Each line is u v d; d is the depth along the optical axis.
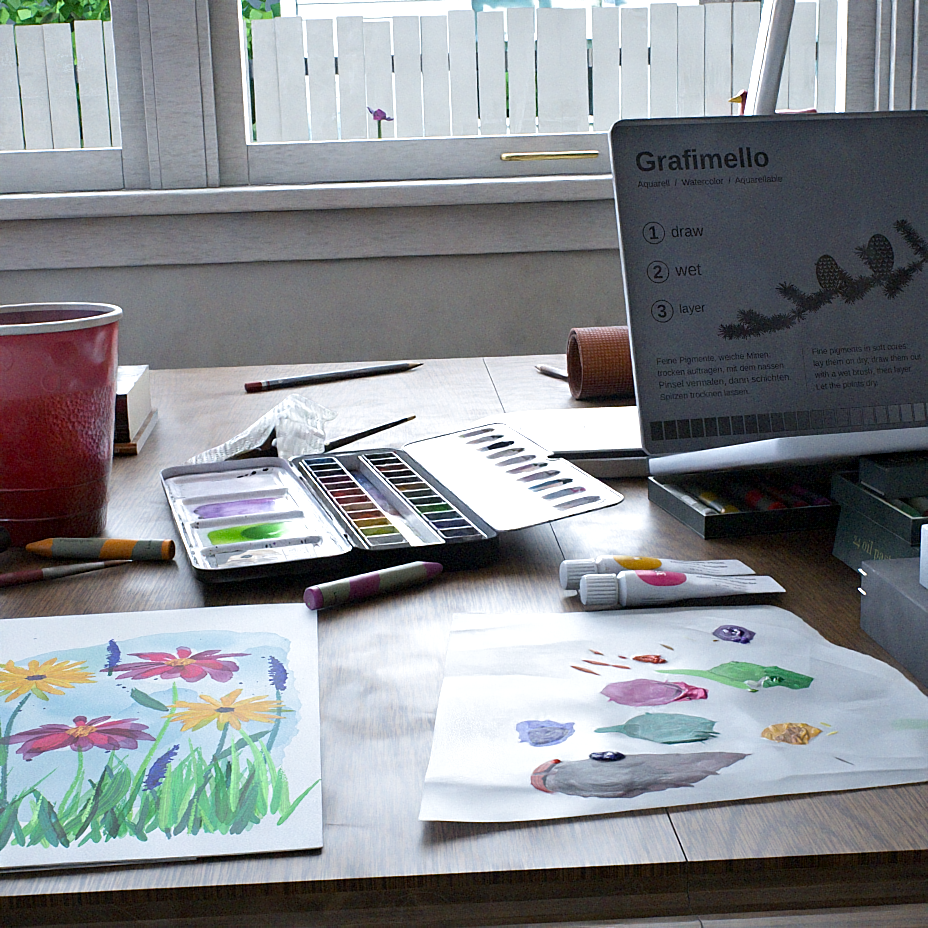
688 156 0.872
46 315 0.834
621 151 0.865
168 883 0.432
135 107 1.690
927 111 0.899
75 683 0.584
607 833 0.454
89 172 1.703
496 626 0.634
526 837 0.453
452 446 0.901
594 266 1.718
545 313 1.727
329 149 1.709
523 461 0.849
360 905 0.433
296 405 1.010
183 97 1.669
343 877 0.432
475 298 1.720
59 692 0.575
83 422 0.774
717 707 0.544
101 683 0.583
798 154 0.884
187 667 0.600
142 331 1.711
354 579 0.677
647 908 0.434
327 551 0.734
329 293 1.711
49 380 0.756
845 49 1.712
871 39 1.710
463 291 1.718
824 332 0.875
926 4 1.660
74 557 0.759
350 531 0.753
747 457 0.696
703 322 0.862
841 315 0.878
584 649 0.604
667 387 0.854
